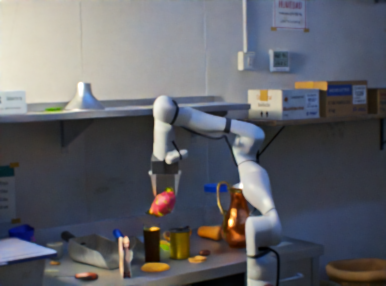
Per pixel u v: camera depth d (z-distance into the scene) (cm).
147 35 317.6
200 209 336.2
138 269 265.1
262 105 339.4
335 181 387.6
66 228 298.8
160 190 326.0
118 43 309.8
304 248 291.7
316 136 377.9
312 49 372.7
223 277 294.2
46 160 294.5
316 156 378.7
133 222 316.5
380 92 366.8
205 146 338.5
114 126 311.0
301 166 373.2
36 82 290.2
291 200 370.7
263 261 234.3
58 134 296.8
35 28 288.6
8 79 283.7
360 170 397.9
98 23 304.0
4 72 282.6
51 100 294.2
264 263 234.3
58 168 297.7
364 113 361.5
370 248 406.1
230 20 342.4
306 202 376.6
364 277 347.6
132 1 312.4
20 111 265.4
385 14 401.8
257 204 246.7
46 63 292.1
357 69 392.0
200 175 337.8
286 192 368.4
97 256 264.8
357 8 389.3
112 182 312.1
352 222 396.7
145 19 316.5
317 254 295.2
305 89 338.8
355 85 357.0
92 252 266.6
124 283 247.3
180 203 332.5
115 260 275.9
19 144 287.7
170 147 266.7
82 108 279.8
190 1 329.1
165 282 254.5
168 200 274.5
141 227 318.9
